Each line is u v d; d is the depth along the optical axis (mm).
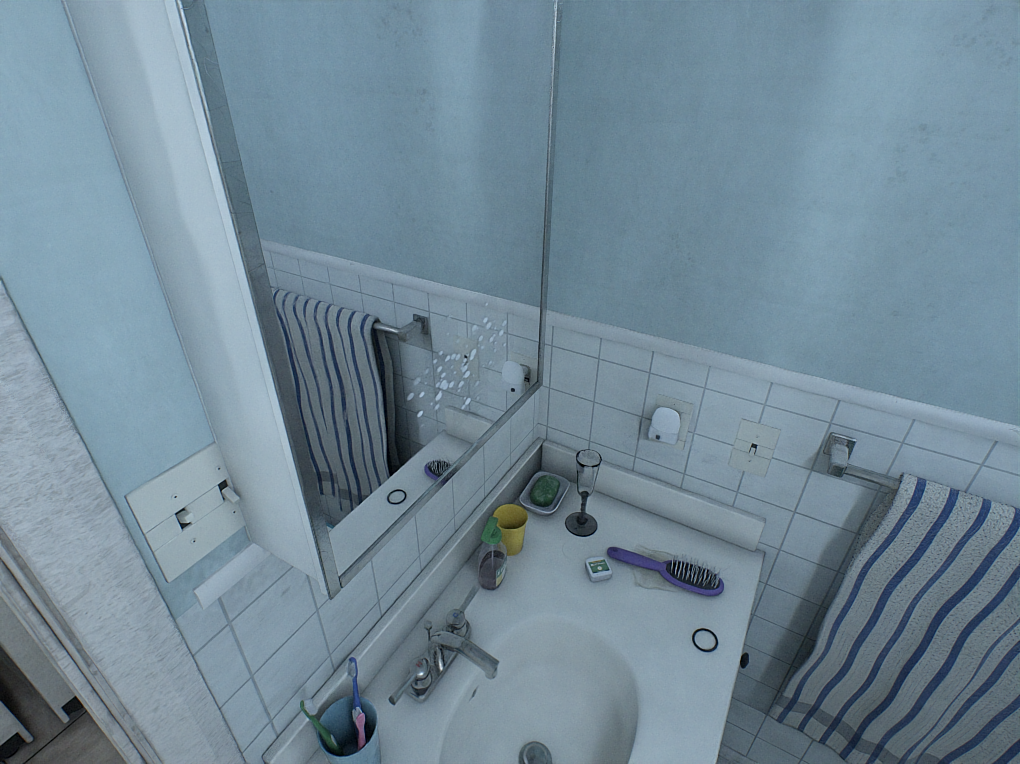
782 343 946
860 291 851
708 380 1047
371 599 886
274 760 744
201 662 612
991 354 804
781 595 1194
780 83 781
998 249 746
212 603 603
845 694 1120
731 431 1072
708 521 1174
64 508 428
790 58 763
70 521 434
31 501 409
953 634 936
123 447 470
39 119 362
